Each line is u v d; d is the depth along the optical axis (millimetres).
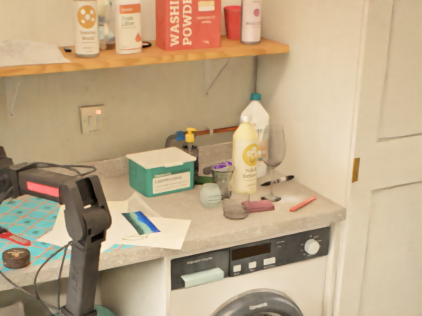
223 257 2364
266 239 2429
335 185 2502
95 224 1638
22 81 2433
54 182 1657
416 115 2464
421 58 2384
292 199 2525
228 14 2564
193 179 2580
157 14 2415
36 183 1702
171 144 2774
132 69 2594
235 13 2550
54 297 2784
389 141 2441
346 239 2514
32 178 1706
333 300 2636
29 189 1729
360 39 2262
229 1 2668
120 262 2137
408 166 2522
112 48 2429
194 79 2718
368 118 2364
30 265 2044
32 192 1723
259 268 2450
